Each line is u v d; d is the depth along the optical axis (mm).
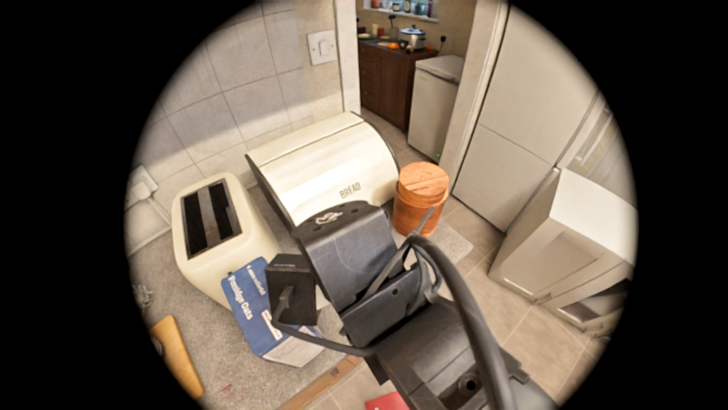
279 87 584
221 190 473
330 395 1085
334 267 137
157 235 590
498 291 1443
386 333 148
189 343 423
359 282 148
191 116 484
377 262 151
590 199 893
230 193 434
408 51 1918
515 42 966
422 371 104
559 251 959
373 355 147
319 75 639
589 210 864
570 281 1037
